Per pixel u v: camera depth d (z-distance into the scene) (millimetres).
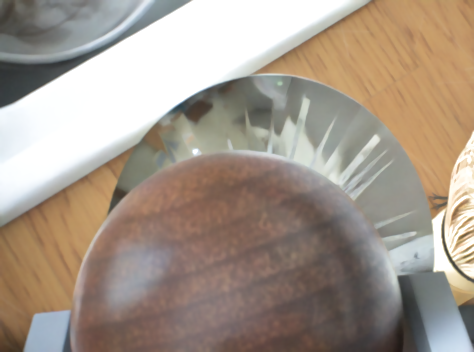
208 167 174
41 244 511
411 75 572
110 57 535
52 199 517
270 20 556
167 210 170
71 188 520
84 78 530
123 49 537
